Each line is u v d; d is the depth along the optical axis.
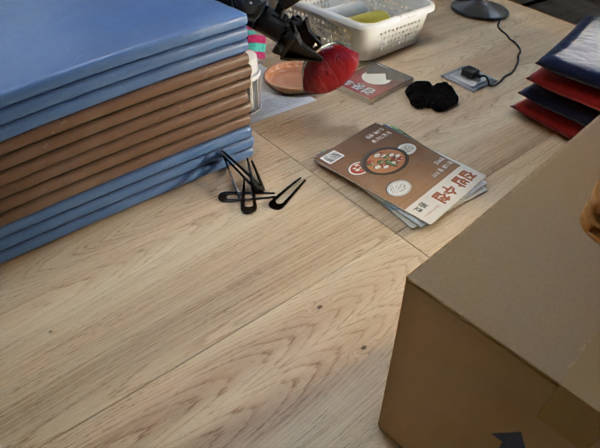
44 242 0.906
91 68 0.782
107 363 0.736
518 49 1.567
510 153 1.138
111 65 0.802
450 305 0.443
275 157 1.112
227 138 1.038
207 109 0.972
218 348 0.760
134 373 0.726
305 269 0.878
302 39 1.078
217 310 0.812
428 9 1.463
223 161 1.067
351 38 1.421
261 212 0.982
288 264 0.886
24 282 0.846
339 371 0.734
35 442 0.642
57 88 0.768
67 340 0.764
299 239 0.930
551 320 0.430
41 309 0.805
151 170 0.967
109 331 0.778
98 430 0.660
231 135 1.041
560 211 0.536
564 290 0.455
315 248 0.914
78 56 0.793
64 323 0.787
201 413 0.683
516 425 0.450
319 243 0.923
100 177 0.905
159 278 0.859
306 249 0.912
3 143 0.753
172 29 0.866
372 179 1.031
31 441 0.643
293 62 1.395
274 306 0.820
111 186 0.931
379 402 0.698
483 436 0.498
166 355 0.750
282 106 1.270
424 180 1.032
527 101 1.244
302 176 1.064
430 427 0.568
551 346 0.411
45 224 0.887
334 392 0.710
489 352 0.431
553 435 0.418
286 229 0.949
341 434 0.664
